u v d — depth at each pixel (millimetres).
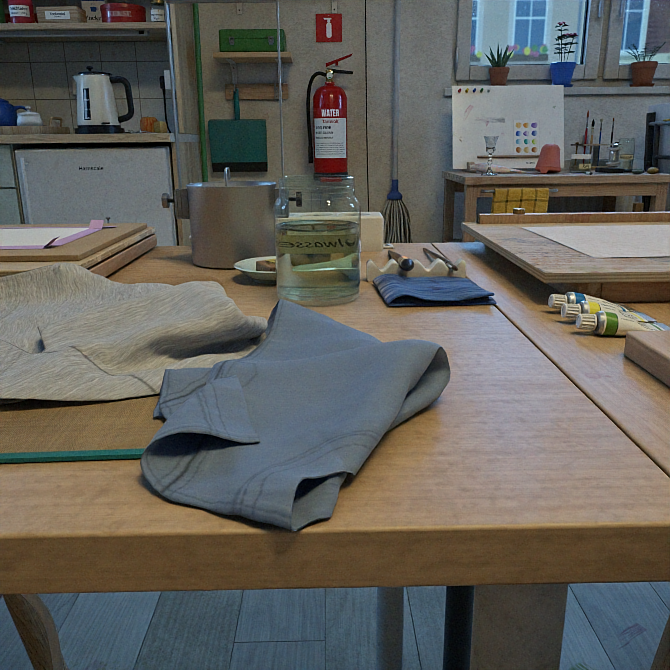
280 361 341
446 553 228
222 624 1223
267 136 2874
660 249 608
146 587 230
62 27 2434
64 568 228
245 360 354
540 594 270
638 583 1323
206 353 393
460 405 328
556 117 2675
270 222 694
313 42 2768
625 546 229
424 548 228
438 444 286
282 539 226
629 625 1210
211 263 683
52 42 2744
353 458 253
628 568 231
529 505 238
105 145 2873
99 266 617
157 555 227
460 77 2926
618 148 2508
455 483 254
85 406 325
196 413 278
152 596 1300
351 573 230
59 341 384
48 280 544
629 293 527
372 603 1274
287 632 1201
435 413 319
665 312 498
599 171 2443
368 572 230
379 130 2874
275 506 224
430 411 321
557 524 227
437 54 2789
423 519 230
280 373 330
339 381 318
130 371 365
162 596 1300
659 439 289
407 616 1238
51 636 474
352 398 299
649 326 439
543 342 428
